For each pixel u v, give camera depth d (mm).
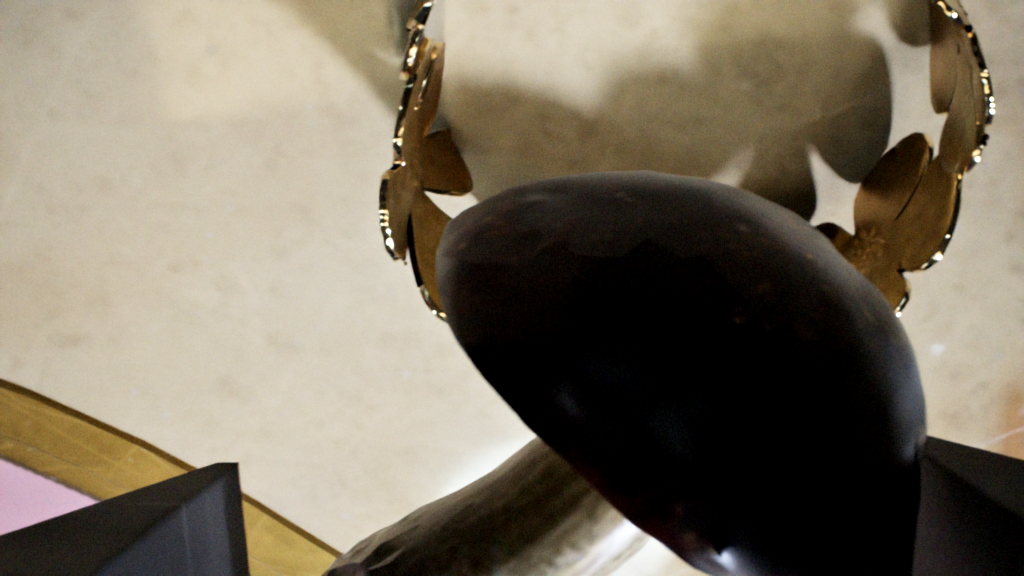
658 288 108
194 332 254
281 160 241
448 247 116
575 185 118
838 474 108
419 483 269
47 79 234
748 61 234
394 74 234
